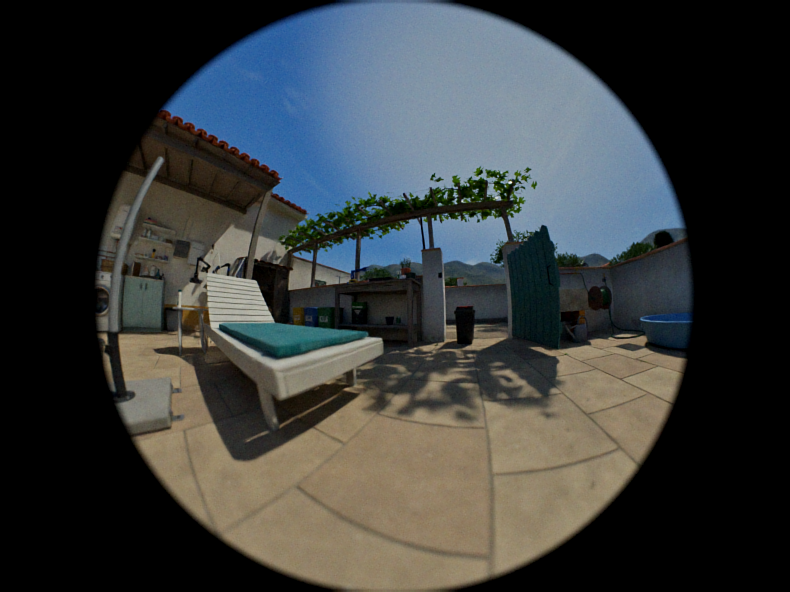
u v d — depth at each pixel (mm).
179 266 1461
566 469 132
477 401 642
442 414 582
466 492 196
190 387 384
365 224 3088
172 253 1288
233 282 1240
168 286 1257
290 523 90
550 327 1074
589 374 502
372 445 408
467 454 330
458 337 2073
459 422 507
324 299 3288
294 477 221
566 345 1148
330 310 2576
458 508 156
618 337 753
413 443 418
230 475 134
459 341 2065
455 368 1157
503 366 1041
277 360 400
